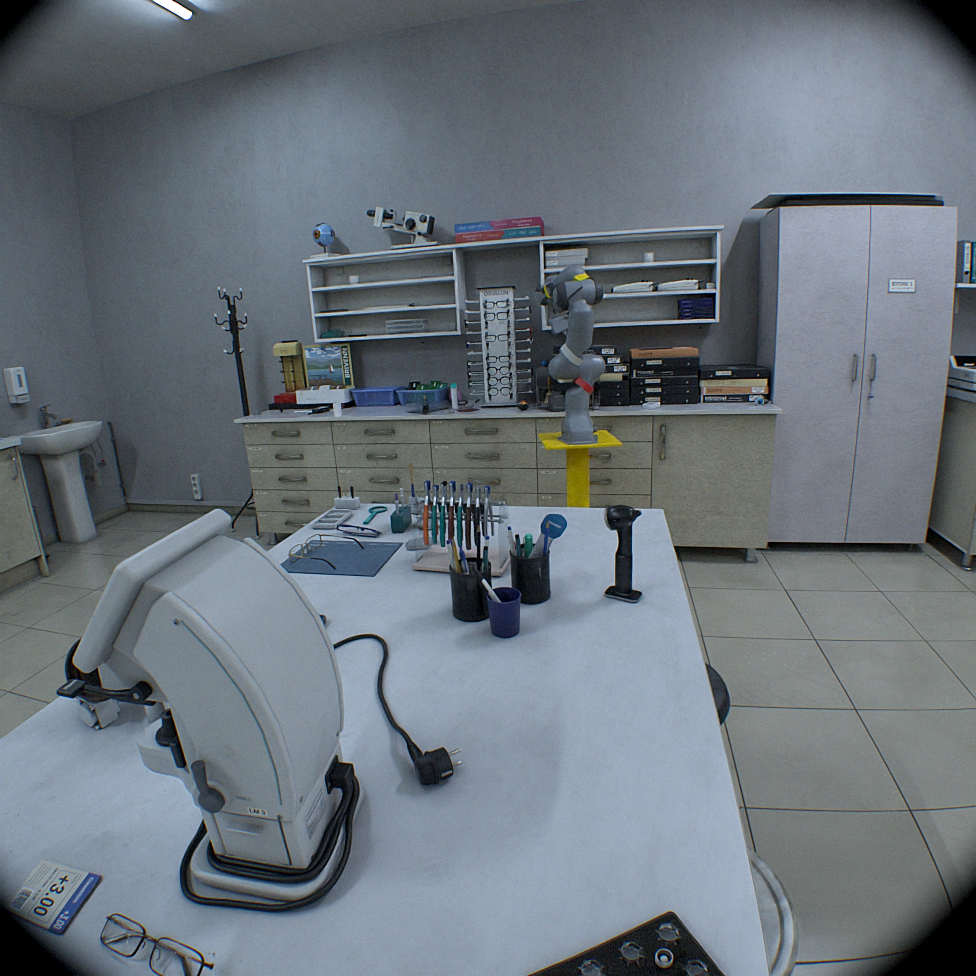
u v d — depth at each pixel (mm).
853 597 2496
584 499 2657
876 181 2806
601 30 2915
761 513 2837
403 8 2899
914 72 2594
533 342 3458
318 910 502
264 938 471
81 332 4034
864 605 2416
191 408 4132
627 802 619
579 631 990
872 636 2171
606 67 2965
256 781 487
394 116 3284
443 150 3278
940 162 2693
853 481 2865
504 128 3172
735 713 1819
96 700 757
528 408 3126
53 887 495
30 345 3614
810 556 2969
